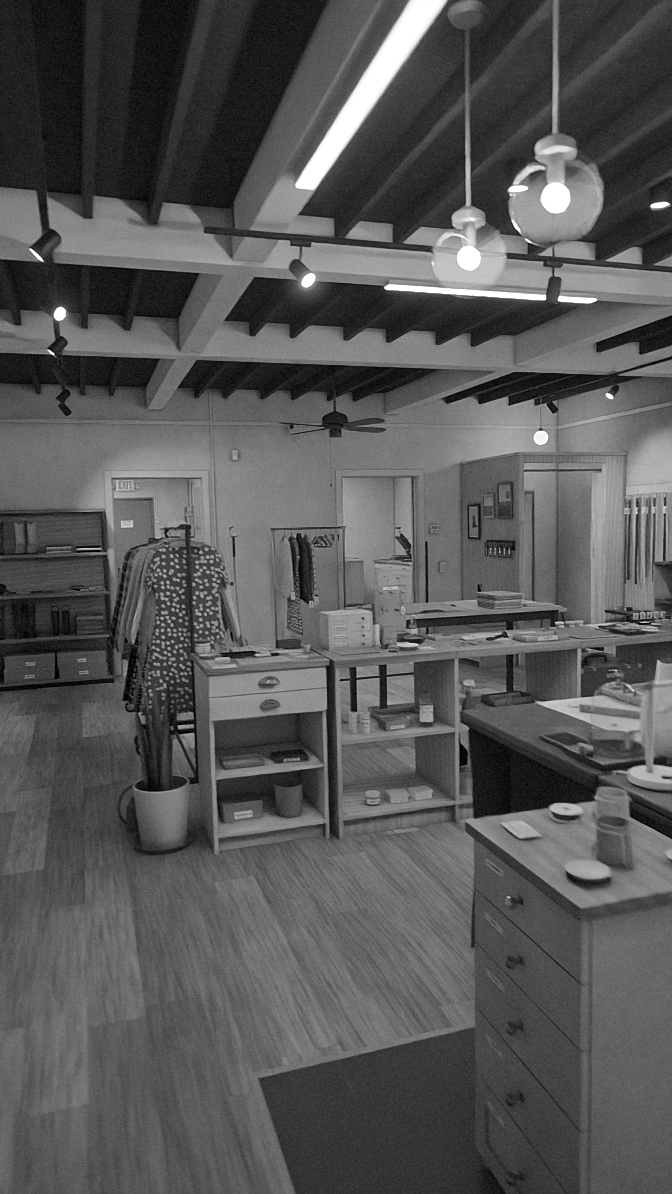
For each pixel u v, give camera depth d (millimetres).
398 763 5133
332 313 5529
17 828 4176
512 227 3978
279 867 3623
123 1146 2012
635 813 2159
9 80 2569
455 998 2599
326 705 3859
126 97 2687
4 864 3730
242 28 2329
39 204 2856
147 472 8308
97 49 2247
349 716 3999
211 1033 2451
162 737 3918
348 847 3827
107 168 3214
